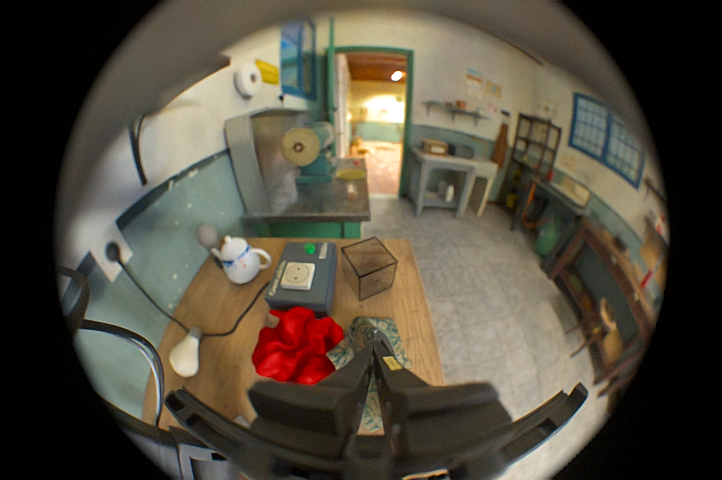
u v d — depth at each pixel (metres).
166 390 0.091
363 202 0.636
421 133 1.982
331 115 1.127
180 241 0.294
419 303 0.314
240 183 0.513
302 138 0.547
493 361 0.769
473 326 1.017
